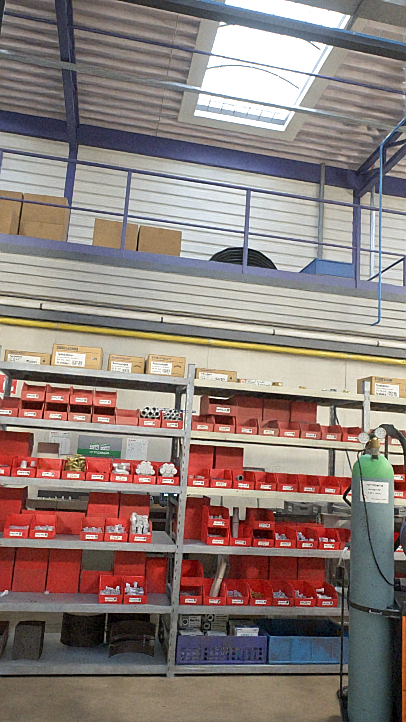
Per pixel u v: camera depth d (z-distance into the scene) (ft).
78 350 12.084
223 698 10.431
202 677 11.354
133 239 23.222
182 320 18.861
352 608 9.446
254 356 19.415
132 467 12.021
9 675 10.820
